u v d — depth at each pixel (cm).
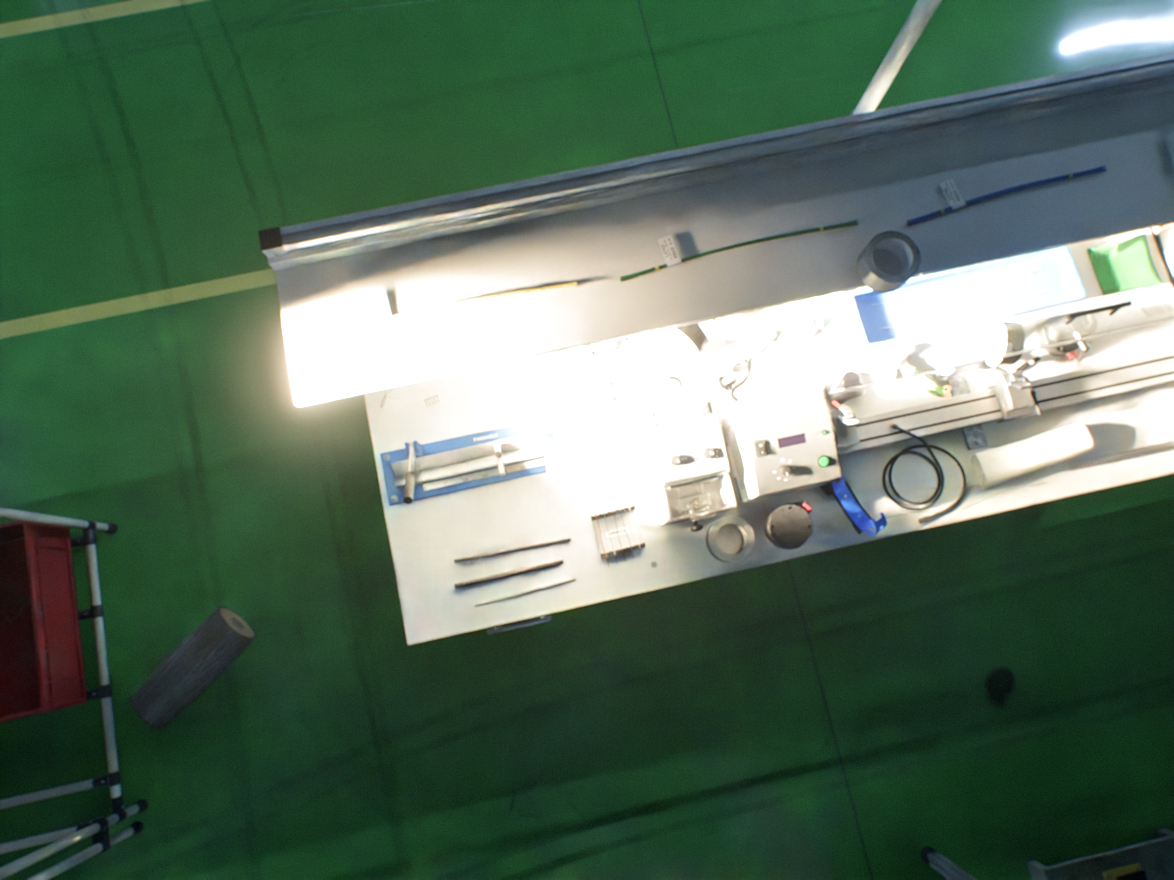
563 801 267.1
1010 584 282.3
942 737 272.2
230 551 281.7
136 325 297.3
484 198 145.7
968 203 151.6
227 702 272.0
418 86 317.4
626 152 312.8
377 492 286.3
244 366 294.7
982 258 150.2
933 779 269.6
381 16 323.3
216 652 261.3
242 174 309.4
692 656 276.5
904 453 201.6
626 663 275.8
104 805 265.4
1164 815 268.1
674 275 149.0
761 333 207.0
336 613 278.0
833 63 321.3
